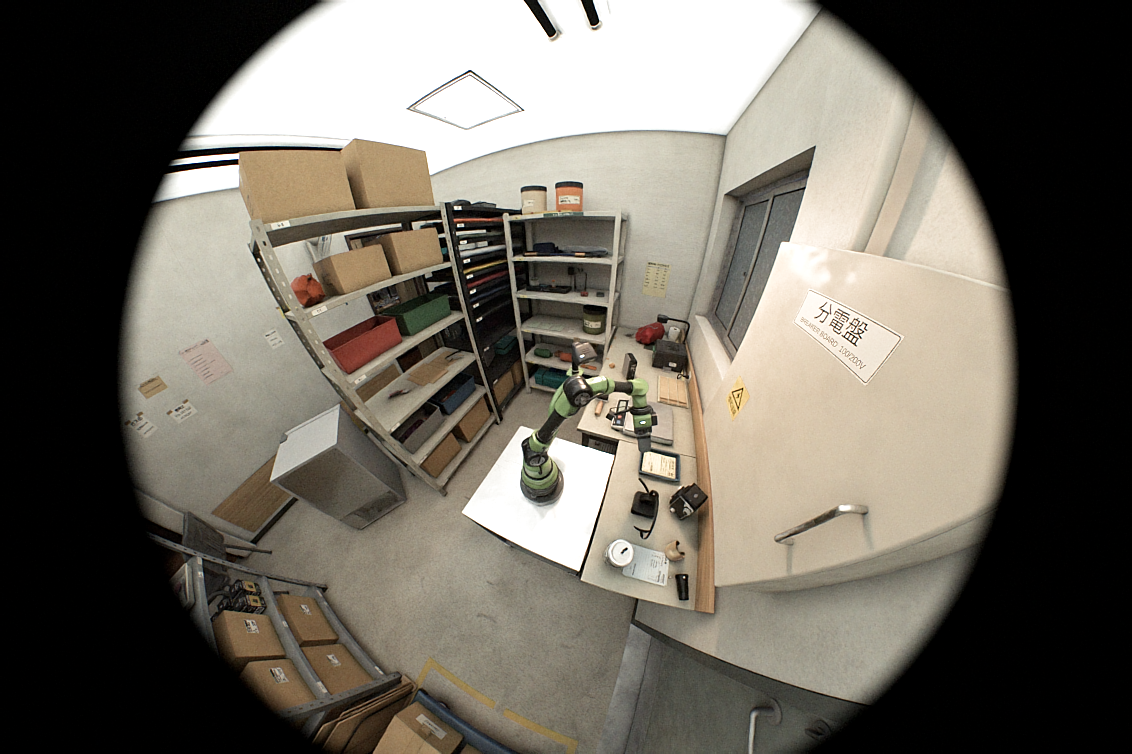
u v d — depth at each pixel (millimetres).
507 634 773
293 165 311
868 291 136
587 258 1365
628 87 585
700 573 478
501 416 2110
